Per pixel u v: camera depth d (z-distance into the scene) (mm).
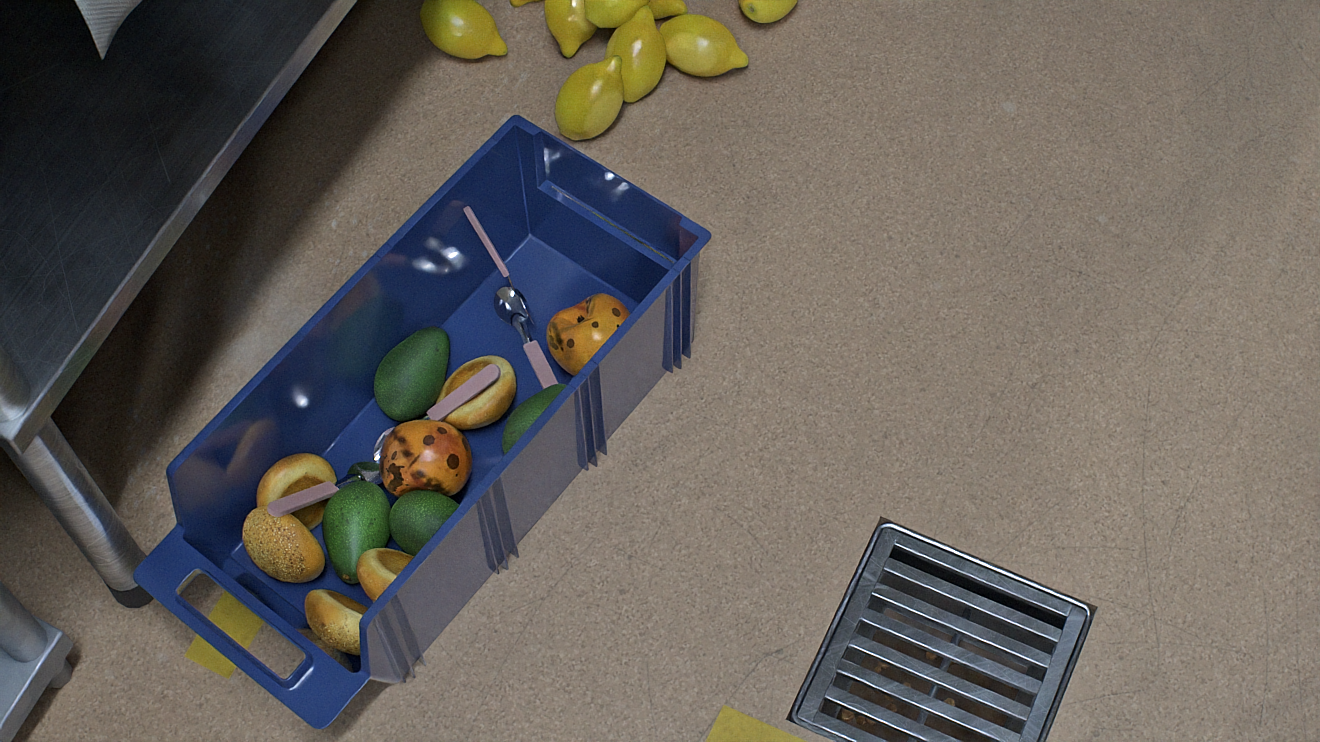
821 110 1652
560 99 1596
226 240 1573
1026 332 1527
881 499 1444
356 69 1676
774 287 1549
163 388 1493
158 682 1355
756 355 1514
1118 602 1396
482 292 1542
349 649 1321
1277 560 1415
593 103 1582
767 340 1521
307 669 1271
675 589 1402
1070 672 1366
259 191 1601
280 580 1379
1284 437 1475
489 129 1638
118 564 1313
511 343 1516
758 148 1628
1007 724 1454
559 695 1355
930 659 1485
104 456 1458
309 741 1332
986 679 1476
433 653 1371
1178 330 1530
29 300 1145
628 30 1611
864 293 1547
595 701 1352
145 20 1273
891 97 1661
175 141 1214
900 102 1658
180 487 1290
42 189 1192
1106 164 1623
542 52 1687
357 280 1357
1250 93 1671
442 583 1315
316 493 1377
